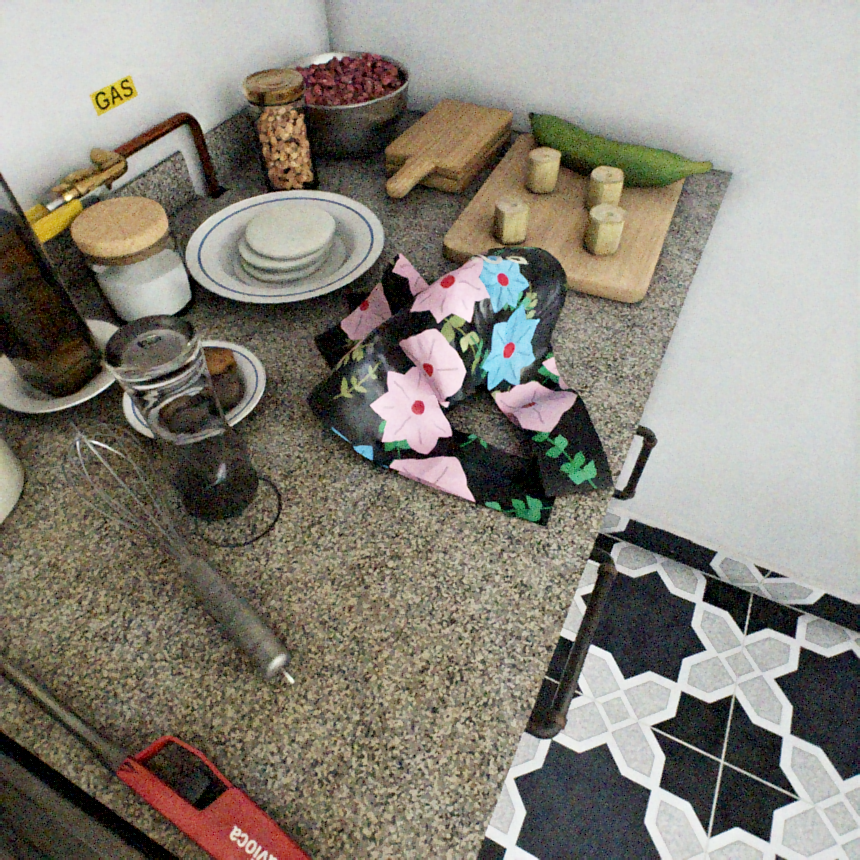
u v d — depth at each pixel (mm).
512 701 387
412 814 349
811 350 931
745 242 865
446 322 474
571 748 1185
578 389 561
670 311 629
